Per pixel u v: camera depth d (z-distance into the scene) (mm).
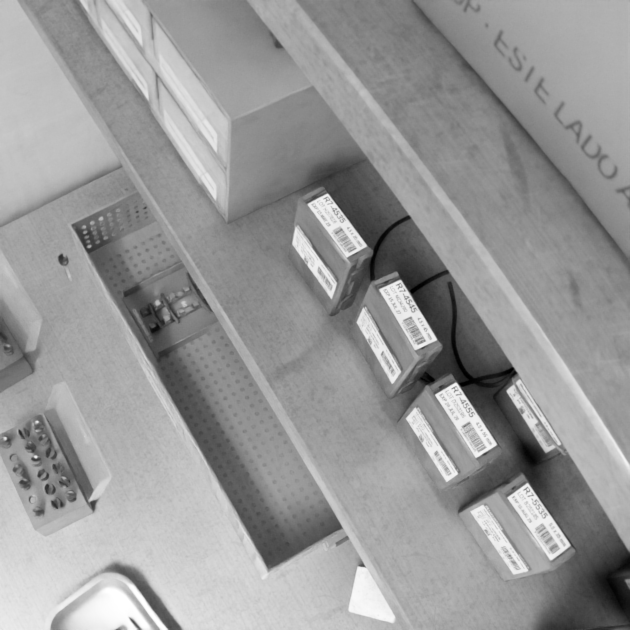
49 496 956
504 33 218
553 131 223
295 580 992
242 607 986
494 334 244
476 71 239
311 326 584
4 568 1001
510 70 224
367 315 530
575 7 189
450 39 241
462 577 543
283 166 561
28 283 1085
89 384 1051
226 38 489
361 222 602
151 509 1014
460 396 482
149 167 616
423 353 488
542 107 221
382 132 242
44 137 1050
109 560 1001
